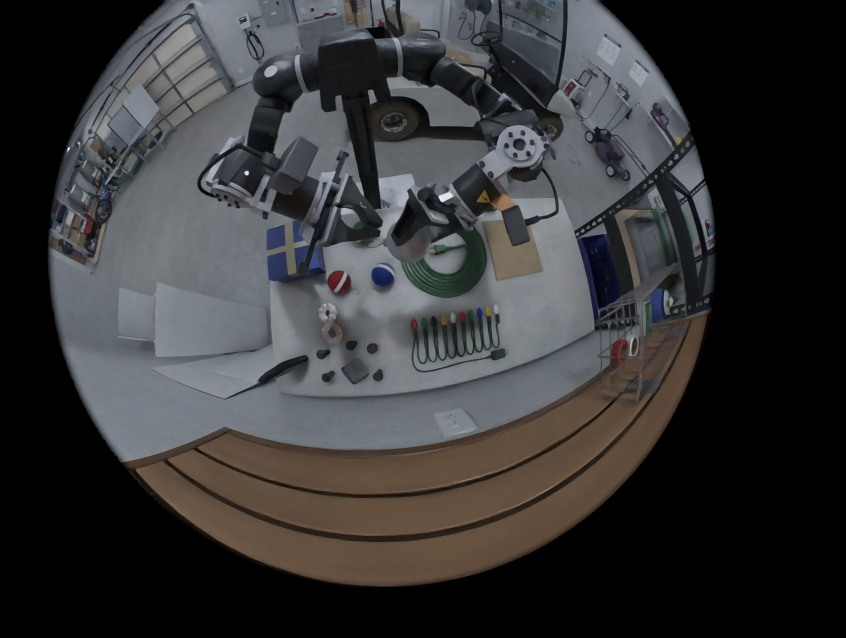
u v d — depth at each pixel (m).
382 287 0.608
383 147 1.713
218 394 0.447
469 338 0.547
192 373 0.571
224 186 0.171
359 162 0.598
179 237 1.601
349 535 0.067
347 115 0.428
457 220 0.298
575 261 0.588
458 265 0.615
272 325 0.587
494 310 0.554
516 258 0.605
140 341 0.686
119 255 1.681
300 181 0.160
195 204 1.712
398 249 0.290
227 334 0.876
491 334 0.541
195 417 0.259
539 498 0.060
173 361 0.703
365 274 0.622
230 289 1.395
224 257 1.483
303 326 0.583
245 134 1.985
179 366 0.607
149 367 0.450
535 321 0.542
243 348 0.981
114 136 1.403
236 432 0.240
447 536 0.052
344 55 0.259
